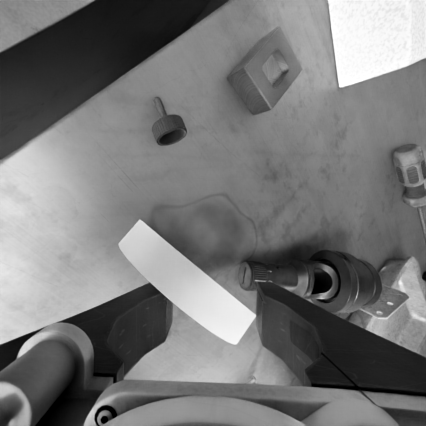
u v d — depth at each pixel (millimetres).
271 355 275
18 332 152
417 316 433
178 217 194
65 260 159
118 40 296
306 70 236
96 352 66
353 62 238
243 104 207
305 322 89
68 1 174
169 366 210
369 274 241
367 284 226
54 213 152
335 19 235
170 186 187
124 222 174
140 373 198
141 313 103
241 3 192
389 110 316
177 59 174
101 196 164
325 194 278
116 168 166
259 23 203
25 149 140
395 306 251
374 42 218
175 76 176
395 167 339
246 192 223
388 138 325
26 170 142
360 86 280
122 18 250
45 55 210
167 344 206
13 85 218
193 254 205
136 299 105
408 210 384
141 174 175
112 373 58
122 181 169
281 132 232
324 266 239
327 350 70
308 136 251
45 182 147
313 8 228
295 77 198
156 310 111
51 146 146
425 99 355
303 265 226
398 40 205
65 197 154
